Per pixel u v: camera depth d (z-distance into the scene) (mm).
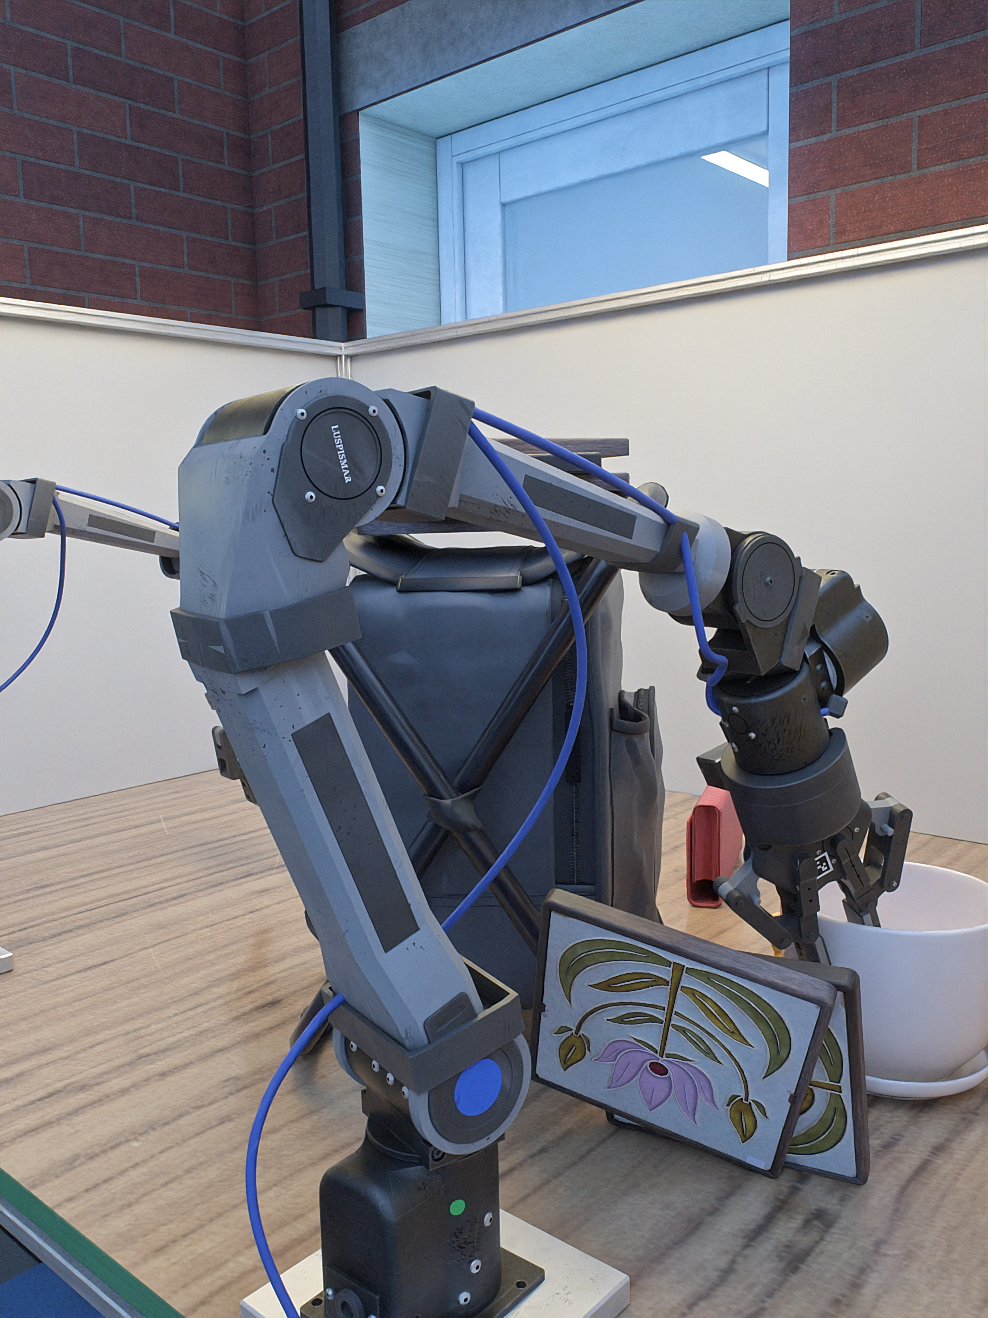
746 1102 628
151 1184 662
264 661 426
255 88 2309
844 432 1344
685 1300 554
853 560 1355
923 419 1280
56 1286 1546
